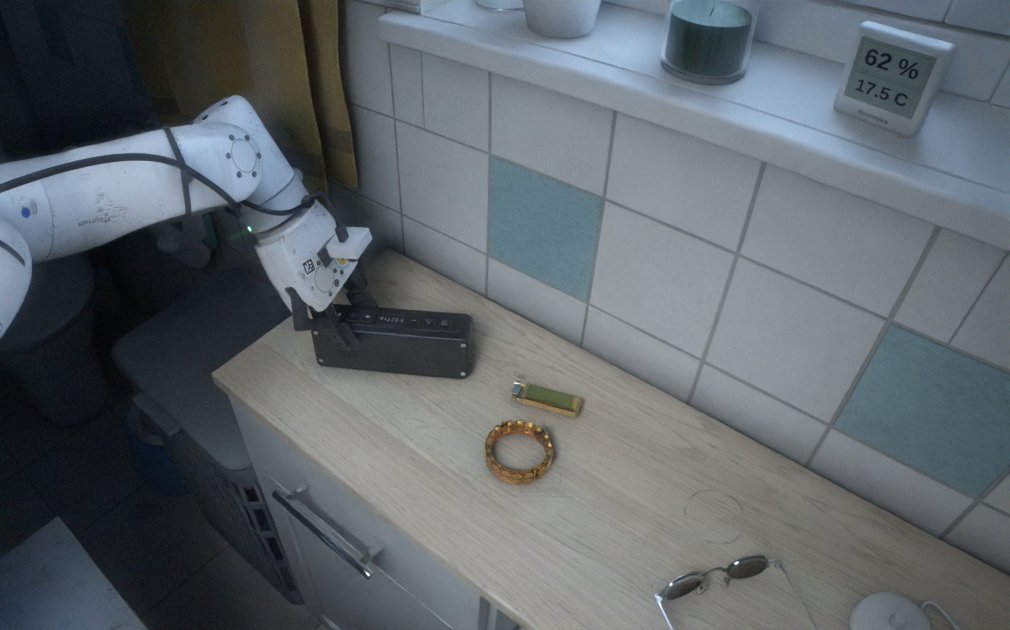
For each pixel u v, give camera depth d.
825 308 0.593
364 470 0.753
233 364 0.891
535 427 0.772
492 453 0.753
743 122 0.537
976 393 0.521
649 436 0.745
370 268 1.008
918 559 0.591
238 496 1.189
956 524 0.594
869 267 0.542
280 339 0.917
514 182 0.803
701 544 0.641
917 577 0.579
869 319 0.565
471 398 0.813
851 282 0.561
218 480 1.230
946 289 0.501
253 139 0.636
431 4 0.773
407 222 0.993
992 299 0.478
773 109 0.548
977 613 0.546
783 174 0.560
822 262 0.573
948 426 0.553
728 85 0.585
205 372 1.207
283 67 0.847
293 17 0.793
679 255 0.688
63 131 1.913
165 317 1.328
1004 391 0.503
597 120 0.674
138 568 1.584
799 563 0.609
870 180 0.479
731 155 0.588
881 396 0.591
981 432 0.533
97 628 0.806
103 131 1.674
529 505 0.700
